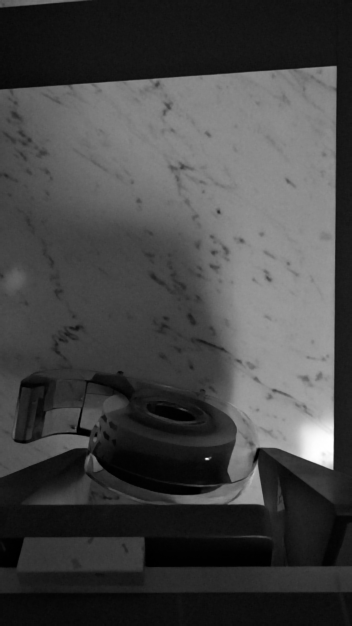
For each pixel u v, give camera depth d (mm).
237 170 231
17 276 244
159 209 236
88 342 246
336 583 94
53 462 165
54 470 149
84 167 235
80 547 94
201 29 224
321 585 94
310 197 231
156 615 89
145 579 95
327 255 234
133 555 93
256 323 240
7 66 231
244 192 232
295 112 226
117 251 239
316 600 91
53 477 139
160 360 245
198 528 98
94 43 228
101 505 102
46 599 91
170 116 230
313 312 237
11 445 255
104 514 100
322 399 243
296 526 140
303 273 235
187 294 240
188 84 228
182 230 236
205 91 228
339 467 246
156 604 90
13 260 243
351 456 245
